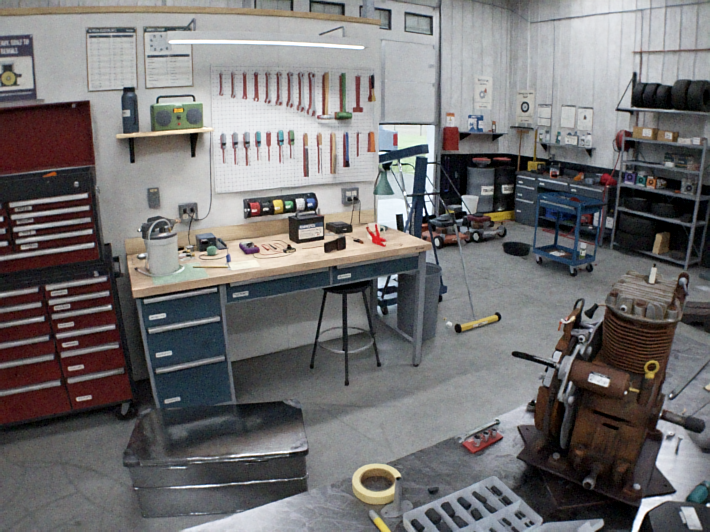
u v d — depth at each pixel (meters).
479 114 7.931
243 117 2.905
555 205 5.162
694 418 0.878
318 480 2.214
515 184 8.395
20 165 2.319
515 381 3.084
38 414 2.276
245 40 2.407
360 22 3.111
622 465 0.901
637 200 5.855
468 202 7.556
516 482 1.014
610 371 0.883
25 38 2.169
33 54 2.214
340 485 1.023
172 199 2.843
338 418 2.724
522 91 7.823
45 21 2.197
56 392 2.304
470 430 1.215
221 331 2.527
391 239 3.113
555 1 6.823
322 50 3.050
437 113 7.415
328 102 3.156
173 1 5.179
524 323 3.973
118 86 2.495
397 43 6.743
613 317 0.919
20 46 2.168
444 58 7.290
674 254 5.464
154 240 2.334
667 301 0.861
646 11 5.544
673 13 5.221
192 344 2.462
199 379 2.532
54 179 2.088
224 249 2.882
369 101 3.302
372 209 3.553
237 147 2.889
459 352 3.503
